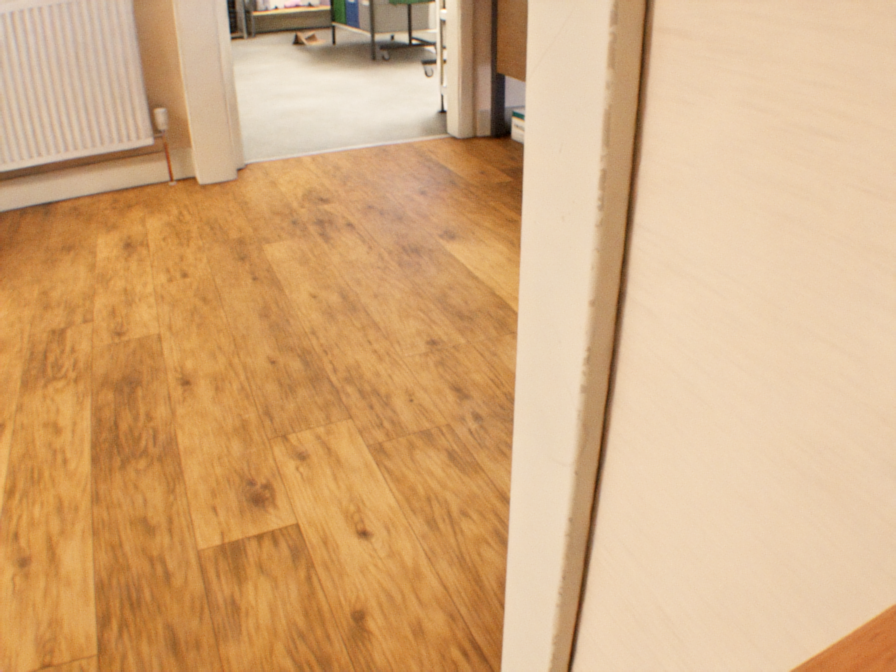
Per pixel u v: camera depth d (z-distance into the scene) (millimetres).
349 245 2122
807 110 189
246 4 7250
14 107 2301
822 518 214
